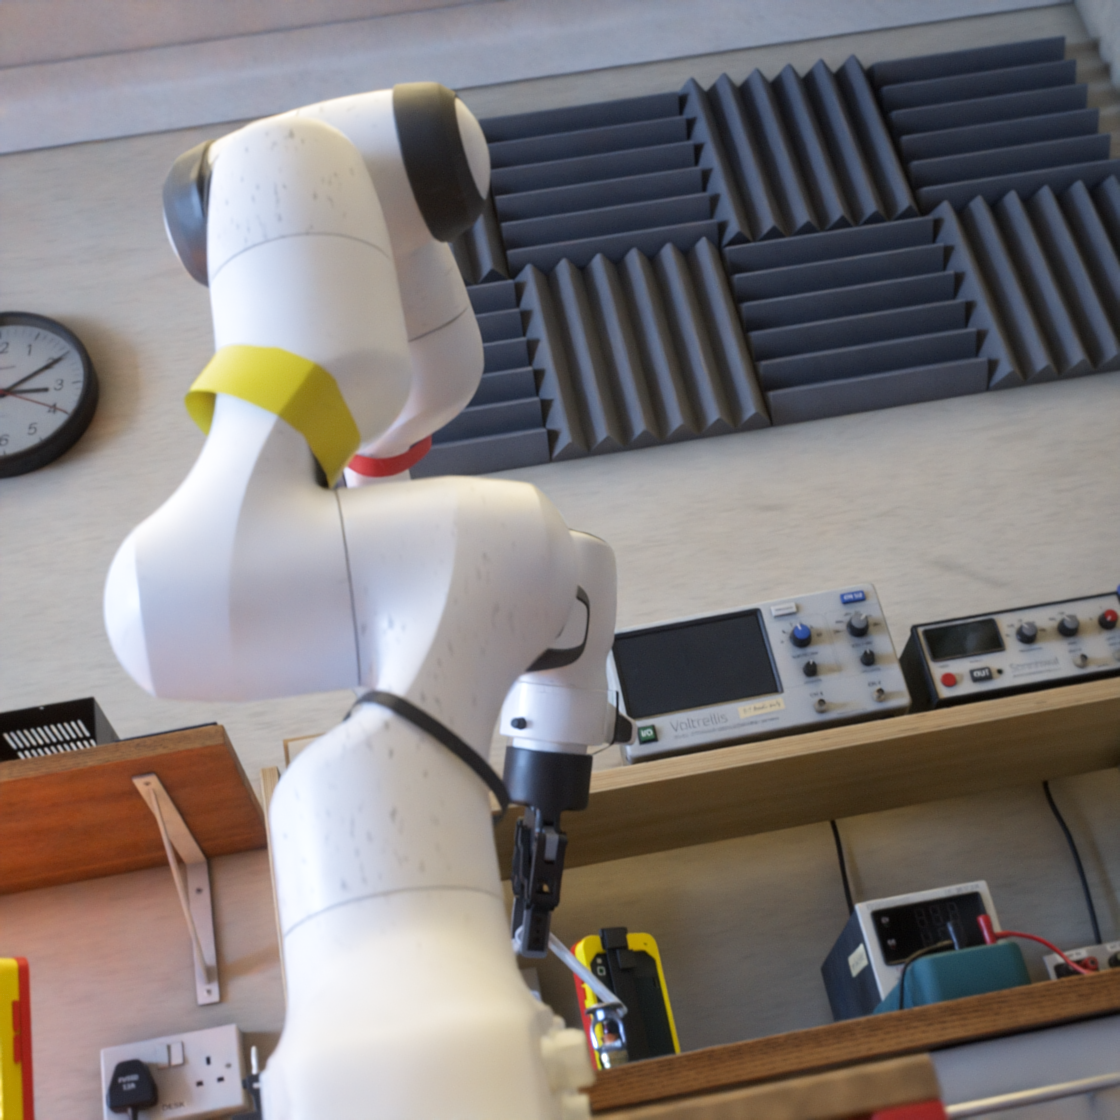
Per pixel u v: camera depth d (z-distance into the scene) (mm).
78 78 2429
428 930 756
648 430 2149
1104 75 2505
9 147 2433
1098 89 2491
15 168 2421
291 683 869
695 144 2413
